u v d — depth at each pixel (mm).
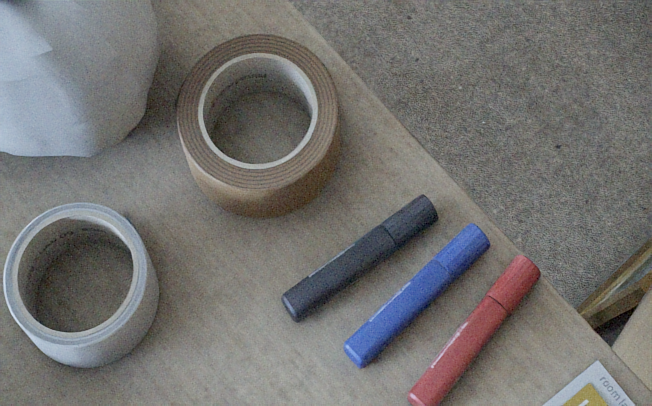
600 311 1415
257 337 874
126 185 914
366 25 1812
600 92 1768
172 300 884
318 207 905
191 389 862
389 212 902
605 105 1762
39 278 888
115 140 890
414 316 862
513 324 873
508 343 868
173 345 873
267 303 882
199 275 889
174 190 911
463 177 1730
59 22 795
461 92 1773
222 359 869
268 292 884
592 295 1650
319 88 881
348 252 872
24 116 828
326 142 867
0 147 878
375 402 857
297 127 926
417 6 1820
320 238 897
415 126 1757
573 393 855
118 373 867
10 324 881
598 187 1721
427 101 1770
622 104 1761
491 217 1710
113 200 910
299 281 886
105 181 915
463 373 858
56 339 825
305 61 888
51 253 886
